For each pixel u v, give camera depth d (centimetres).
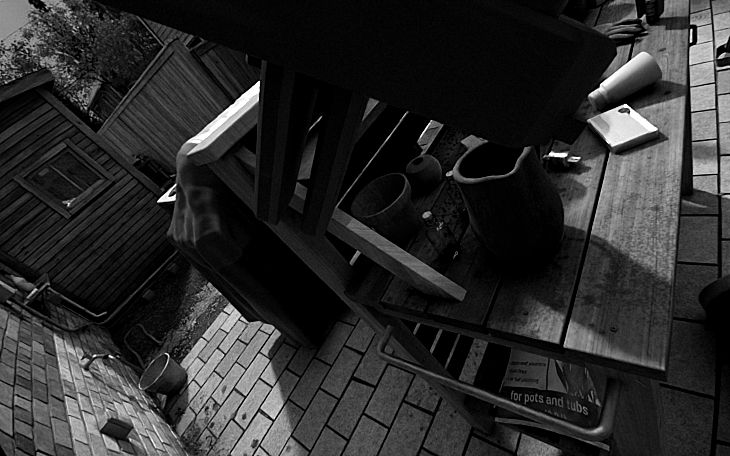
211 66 511.8
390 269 57.0
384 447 134.6
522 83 6.4
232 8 6.3
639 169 52.7
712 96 170.0
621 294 41.5
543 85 6.4
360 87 6.9
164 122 717.4
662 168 50.7
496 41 6.0
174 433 201.9
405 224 67.8
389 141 85.3
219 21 6.4
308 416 163.7
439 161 85.7
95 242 406.0
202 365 239.6
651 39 74.9
